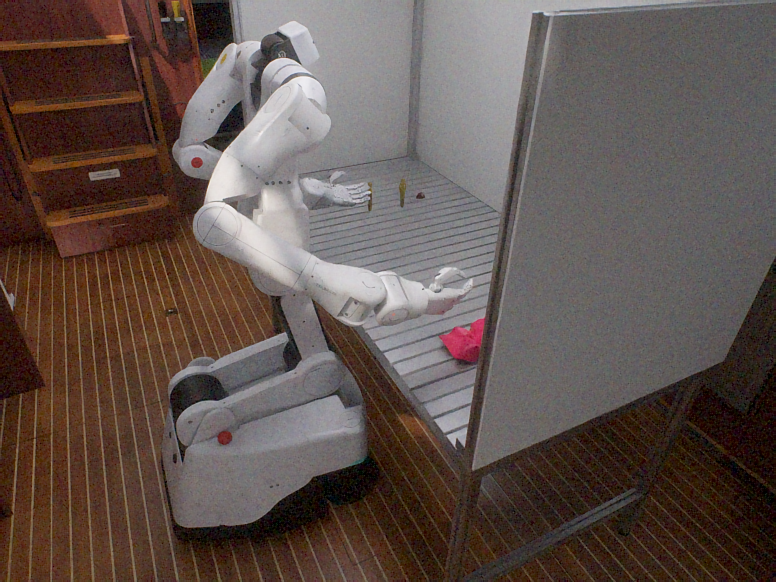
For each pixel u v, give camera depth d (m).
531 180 0.711
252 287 2.858
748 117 0.853
